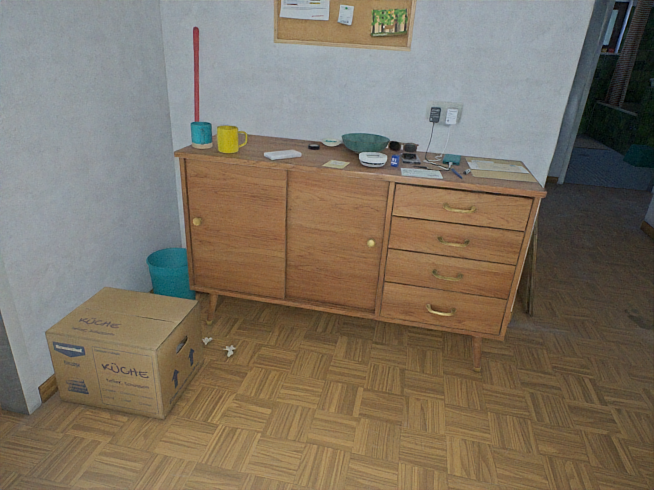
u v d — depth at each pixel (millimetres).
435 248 1728
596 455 1583
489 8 1785
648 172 5544
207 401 1702
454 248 1713
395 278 1813
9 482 1371
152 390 1559
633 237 3515
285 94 2076
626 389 1904
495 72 1867
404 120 2014
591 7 1719
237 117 2165
